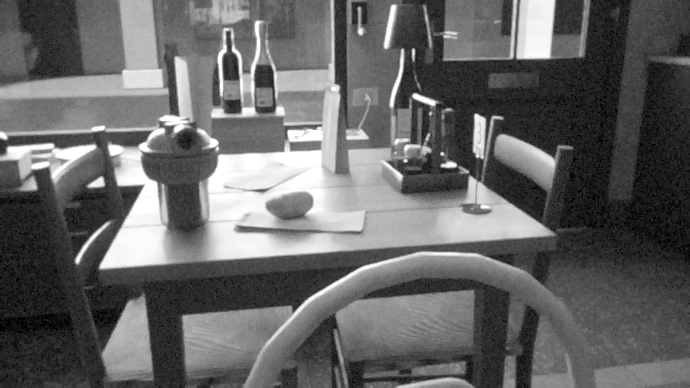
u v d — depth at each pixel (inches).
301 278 38.11
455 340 48.28
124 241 37.69
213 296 37.37
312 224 40.01
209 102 43.35
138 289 56.22
